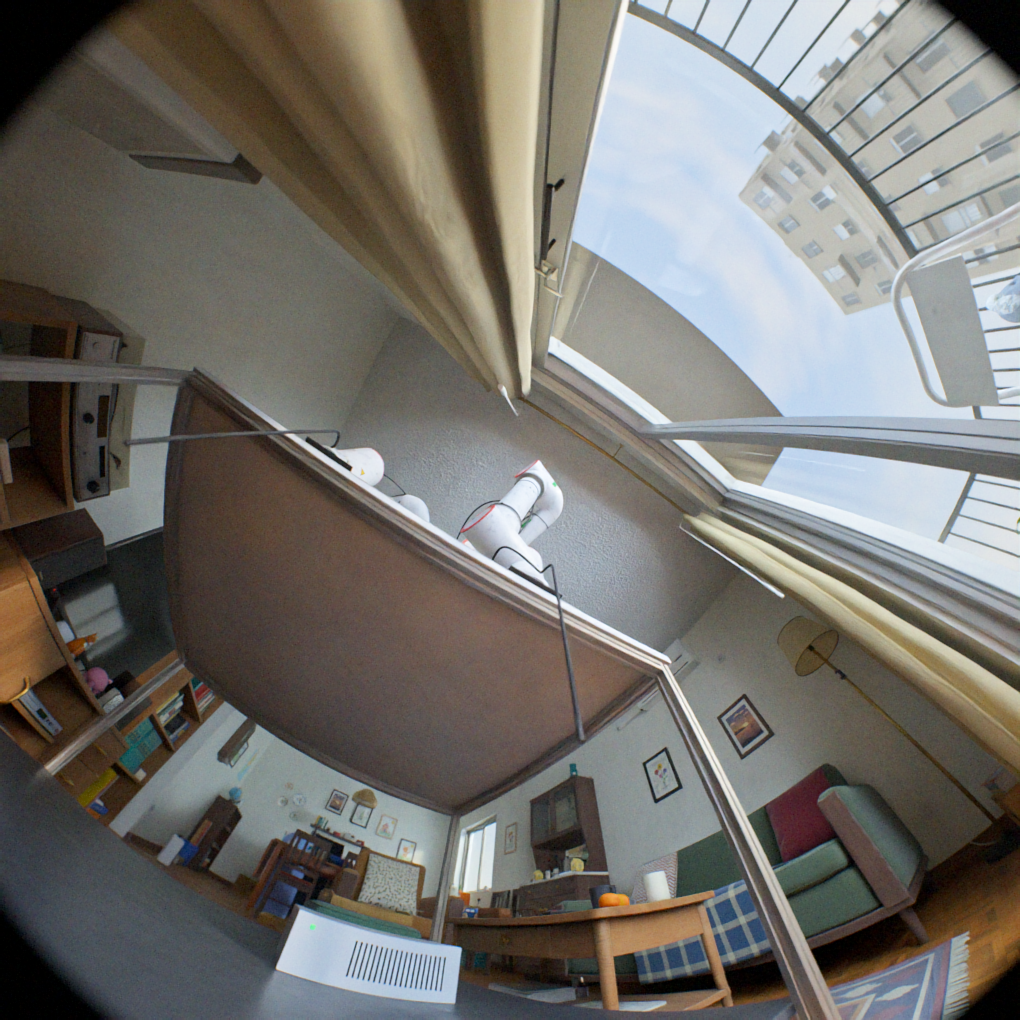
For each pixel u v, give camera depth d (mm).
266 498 508
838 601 731
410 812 3853
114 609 526
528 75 74
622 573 2498
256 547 545
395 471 2231
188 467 481
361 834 3040
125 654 589
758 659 1830
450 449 2181
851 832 373
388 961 175
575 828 1905
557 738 722
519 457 2200
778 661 1663
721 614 2441
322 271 1000
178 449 451
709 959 252
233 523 527
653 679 604
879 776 659
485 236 271
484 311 415
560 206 329
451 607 579
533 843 2107
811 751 1075
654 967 412
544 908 1292
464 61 70
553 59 100
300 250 810
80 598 380
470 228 223
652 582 2529
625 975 443
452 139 118
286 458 457
